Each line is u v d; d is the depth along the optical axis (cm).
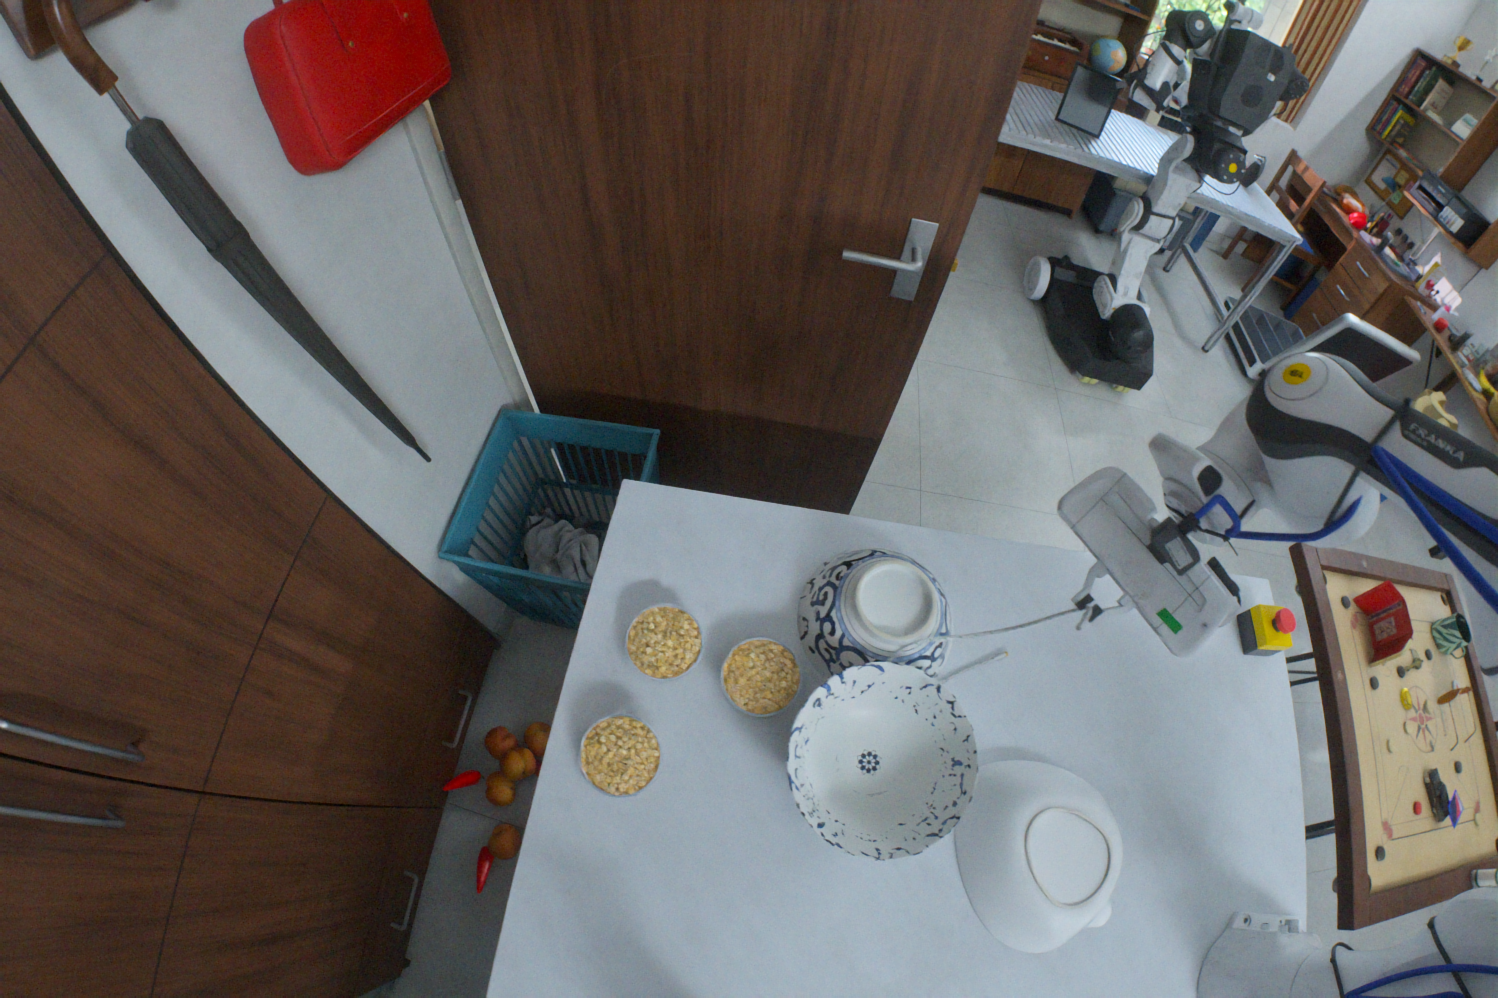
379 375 81.5
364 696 83.9
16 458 26.6
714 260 91.0
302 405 65.7
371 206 70.0
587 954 47.6
